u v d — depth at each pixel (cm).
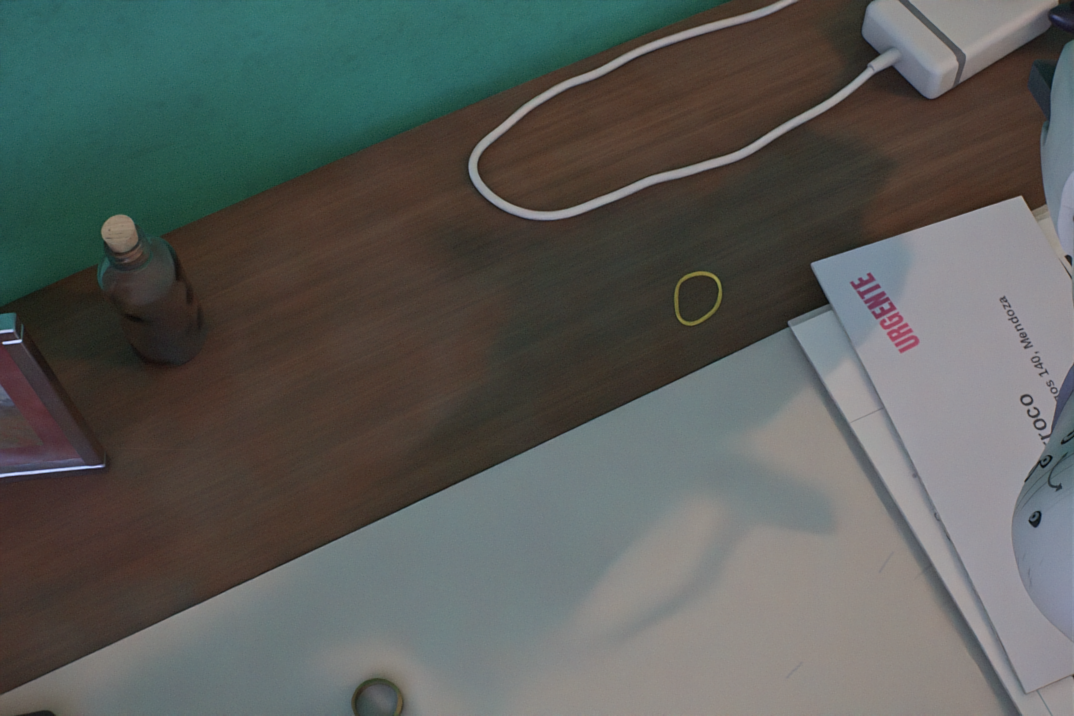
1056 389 71.5
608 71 82.1
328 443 72.5
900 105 80.9
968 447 70.3
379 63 79.5
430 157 80.1
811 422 72.1
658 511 70.2
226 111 76.9
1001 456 70.0
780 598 68.1
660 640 67.3
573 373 73.9
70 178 75.3
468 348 74.7
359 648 67.5
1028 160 79.1
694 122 80.7
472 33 81.0
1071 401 45.2
